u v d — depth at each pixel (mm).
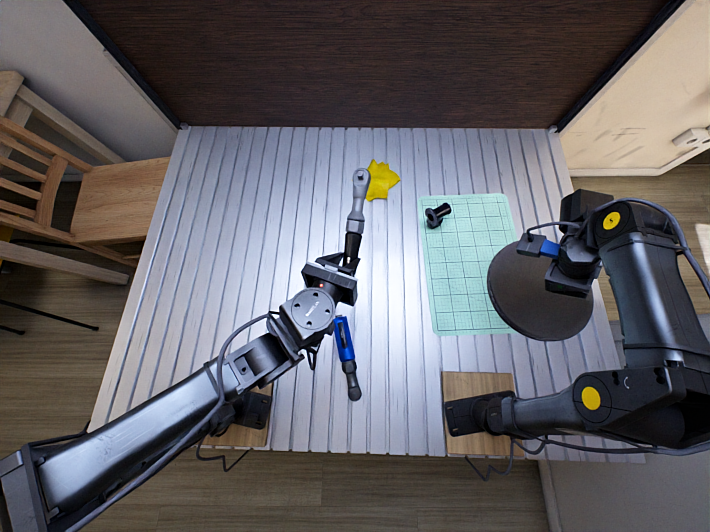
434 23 609
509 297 709
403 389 652
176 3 584
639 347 276
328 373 666
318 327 312
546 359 670
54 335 1410
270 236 789
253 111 861
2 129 939
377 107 834
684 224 1558
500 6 575
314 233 790
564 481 1052
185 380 302
